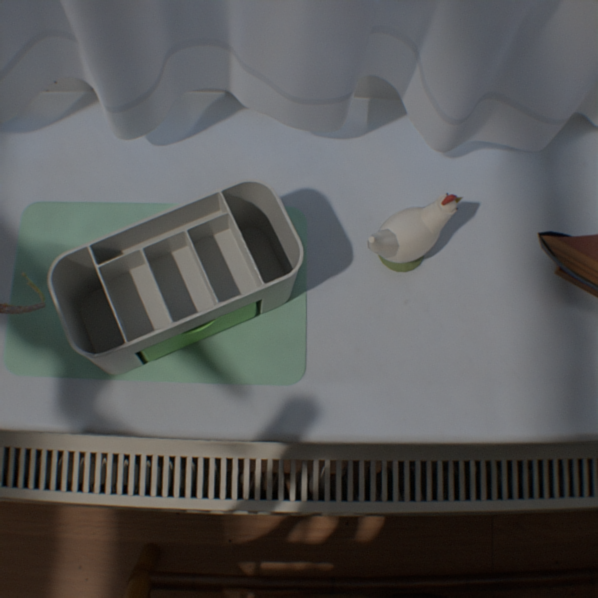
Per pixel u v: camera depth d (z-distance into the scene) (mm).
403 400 748
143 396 738
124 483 844
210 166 812
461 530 1208
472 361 763
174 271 706
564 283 791
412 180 818
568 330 776
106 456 932
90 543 1177
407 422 742
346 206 805
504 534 1208
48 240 779
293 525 1201
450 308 778
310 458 827
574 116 853
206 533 1191
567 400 755
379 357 760
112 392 738
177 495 810
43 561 1164
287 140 825
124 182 803
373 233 798
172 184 805
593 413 752
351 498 817
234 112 833
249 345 756
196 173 809
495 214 811
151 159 812
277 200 690
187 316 694
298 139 826
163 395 740
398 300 778
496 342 769
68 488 839
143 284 701
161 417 733
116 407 734
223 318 714
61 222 785
